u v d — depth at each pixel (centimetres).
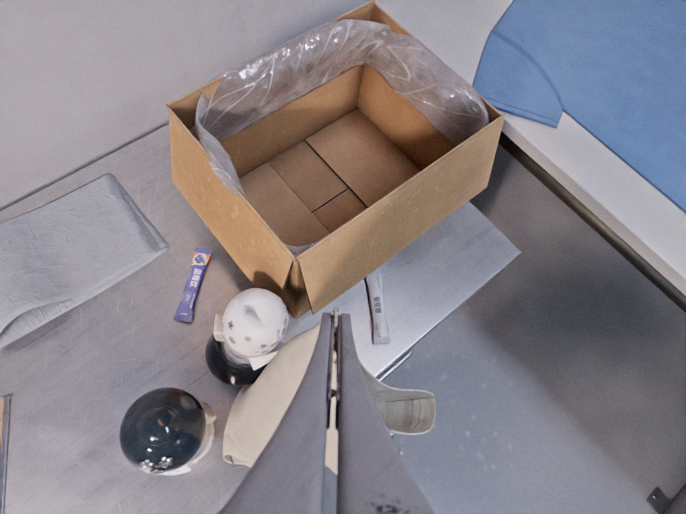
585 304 159.5
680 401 148.3
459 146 54.1
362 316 67.6
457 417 140.6
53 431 58.1
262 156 74.5
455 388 144.1
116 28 65.2
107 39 65.5
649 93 90.4
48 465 56.5
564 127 85.7
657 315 160.0
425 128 70.4
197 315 65.6
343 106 79.2
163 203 72.5
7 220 67.4
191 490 56.7
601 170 82.2
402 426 42.7
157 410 43.9
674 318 160.1
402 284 70.1
